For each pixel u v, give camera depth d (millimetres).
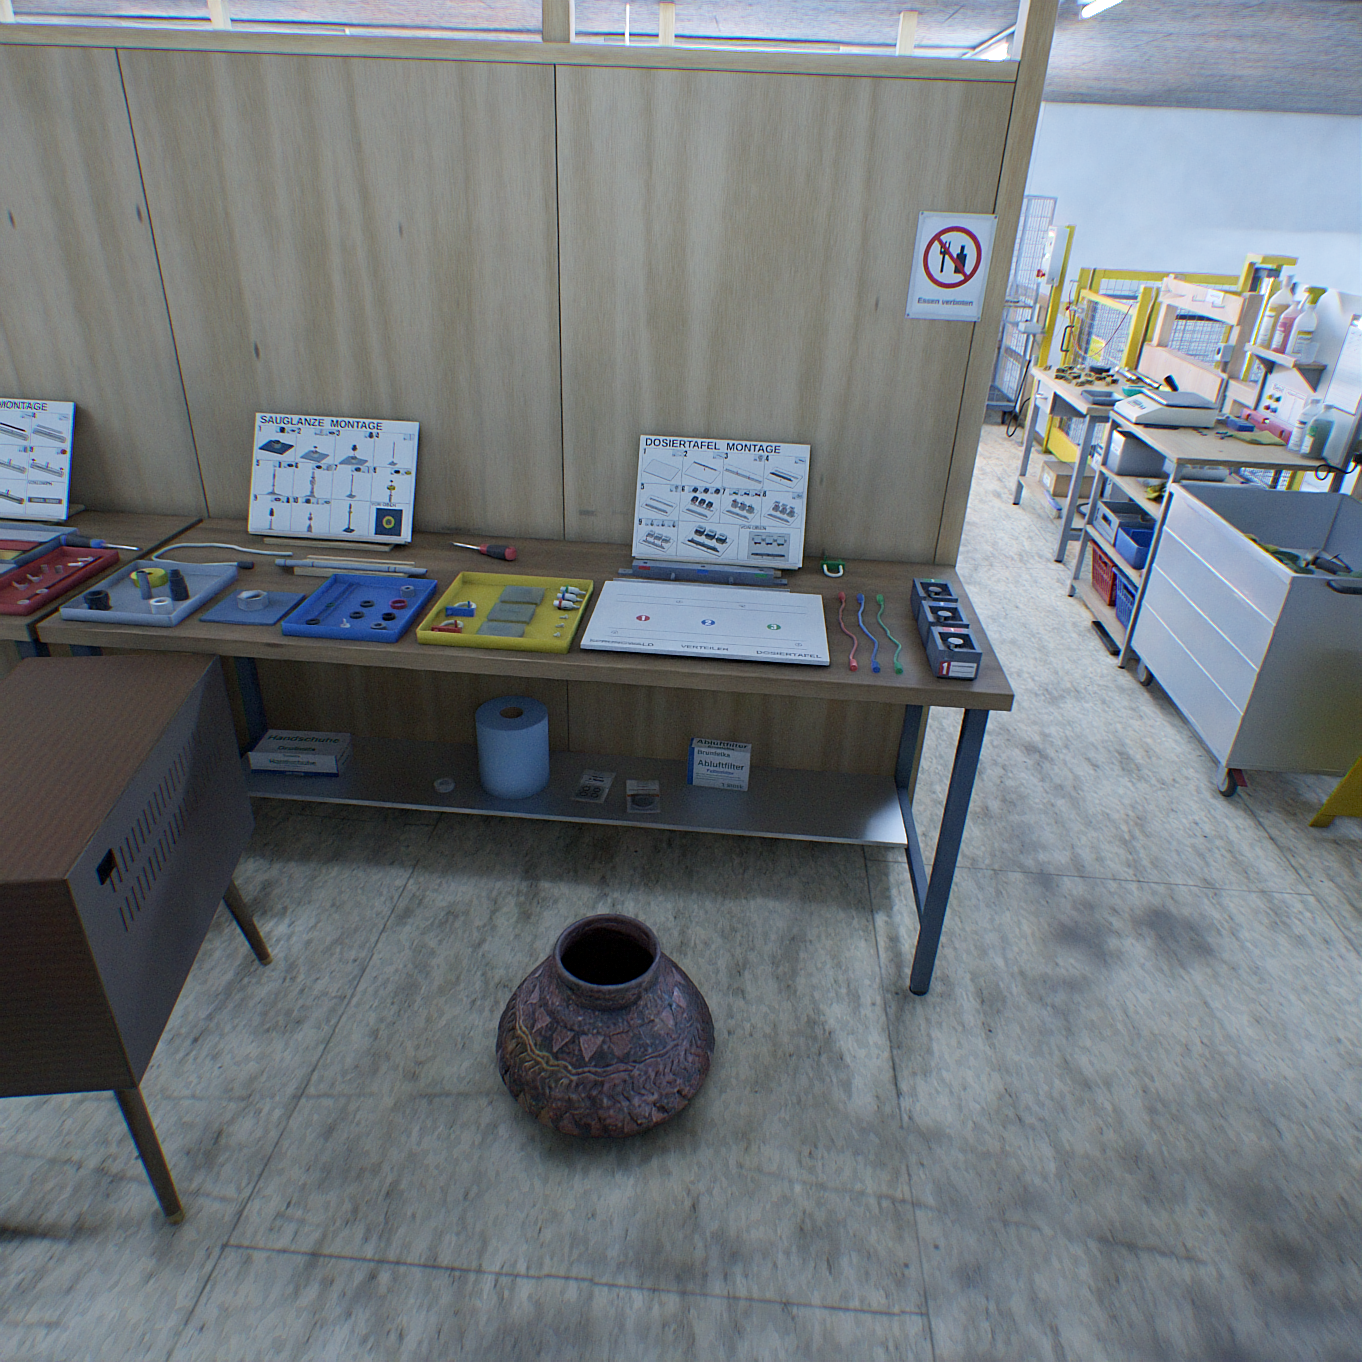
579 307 2274
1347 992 2369
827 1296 1678
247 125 2147
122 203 2244
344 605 2102
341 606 2097
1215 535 3197
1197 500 3344
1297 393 3810
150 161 2197
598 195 2159
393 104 2106
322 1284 1662
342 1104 1979
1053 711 3578
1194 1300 1696
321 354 2372
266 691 2846
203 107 2137
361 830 2785
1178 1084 2106
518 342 2322
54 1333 1576
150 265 2304
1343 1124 2030
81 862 1389
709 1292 1676
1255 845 2890
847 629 2105
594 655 1945
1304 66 5021
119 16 5104
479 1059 2092
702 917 2518
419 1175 1848
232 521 2560
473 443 2447
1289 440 3734
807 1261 1731
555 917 2496
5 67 2130
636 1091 1801
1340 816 3044
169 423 2484
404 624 1993
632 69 2041
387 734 2884
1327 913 2628
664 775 2712
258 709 2783
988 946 2464
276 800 2897
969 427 2334
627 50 2026
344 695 2832
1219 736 3078
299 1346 1574
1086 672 3876
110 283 2331
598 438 2417
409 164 2159
